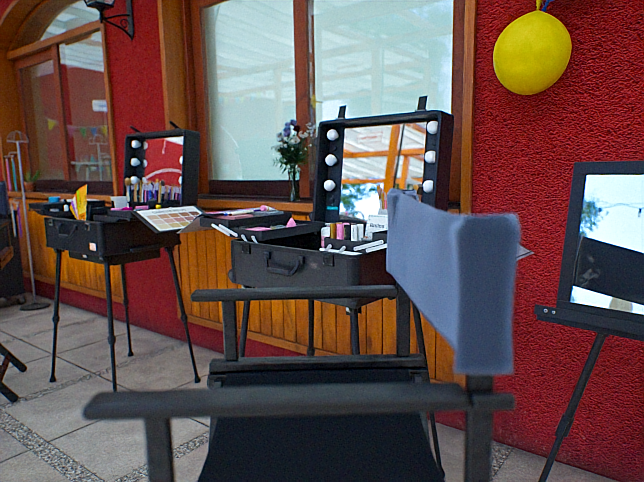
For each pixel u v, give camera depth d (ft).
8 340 11.616
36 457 6.834
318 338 8.716
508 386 6.779
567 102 5.899
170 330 11.546
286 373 3.564
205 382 9.102
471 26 6.397
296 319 8.982
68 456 6.845
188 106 10.749
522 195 6.346
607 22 5.557
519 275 6.497
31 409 8.208
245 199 9.728
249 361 3.564
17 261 14.406
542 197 6.203
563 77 5.892
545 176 6.150
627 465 6.008
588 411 6.196
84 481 6.289
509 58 5.365
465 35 6.458
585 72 5.748
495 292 1.784
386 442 2.957
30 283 16.016
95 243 7.721
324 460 2.772
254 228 6.017
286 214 6.881
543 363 6.455
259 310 9.551
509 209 6.467
